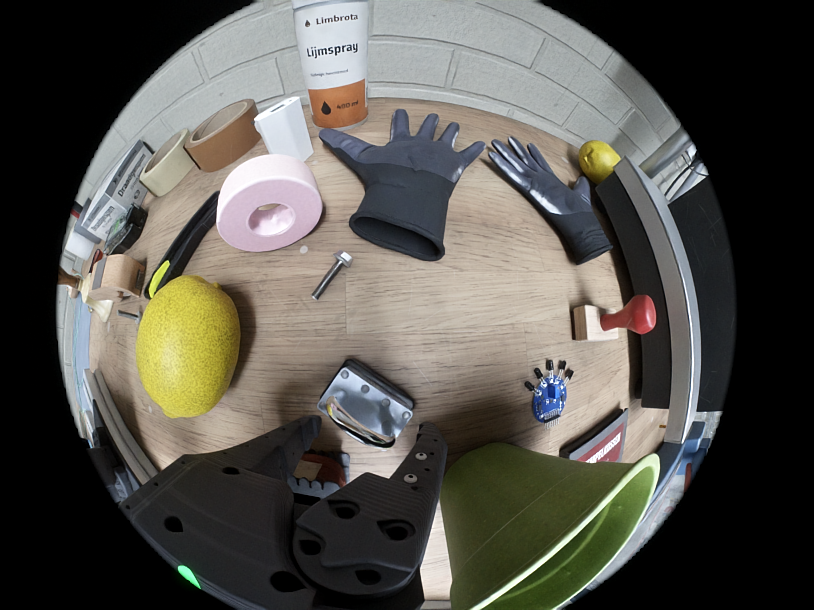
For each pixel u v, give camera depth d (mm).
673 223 94
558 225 158
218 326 87
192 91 82
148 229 138
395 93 196
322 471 94
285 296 138
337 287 142
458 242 156
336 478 96
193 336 72
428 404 131
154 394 57
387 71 158
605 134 171
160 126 95
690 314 64
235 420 116
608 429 119
